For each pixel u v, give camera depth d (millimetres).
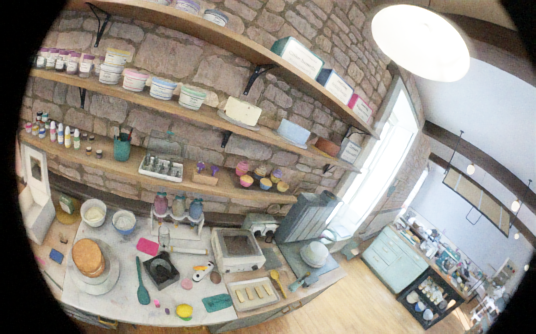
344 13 751
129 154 499
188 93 474
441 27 226
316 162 1267
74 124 339
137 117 565
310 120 1059
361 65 1019
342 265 2354
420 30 284
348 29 832
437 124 2016
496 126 697
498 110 551
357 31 861
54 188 276
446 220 4245
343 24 798
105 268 267
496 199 1586
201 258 714
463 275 1366
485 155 1207
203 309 458
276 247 1075
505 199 1175
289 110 949
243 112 613
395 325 1181
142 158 560
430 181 5300
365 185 2566
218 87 711
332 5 699
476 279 1542
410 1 532
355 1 720
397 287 1841
